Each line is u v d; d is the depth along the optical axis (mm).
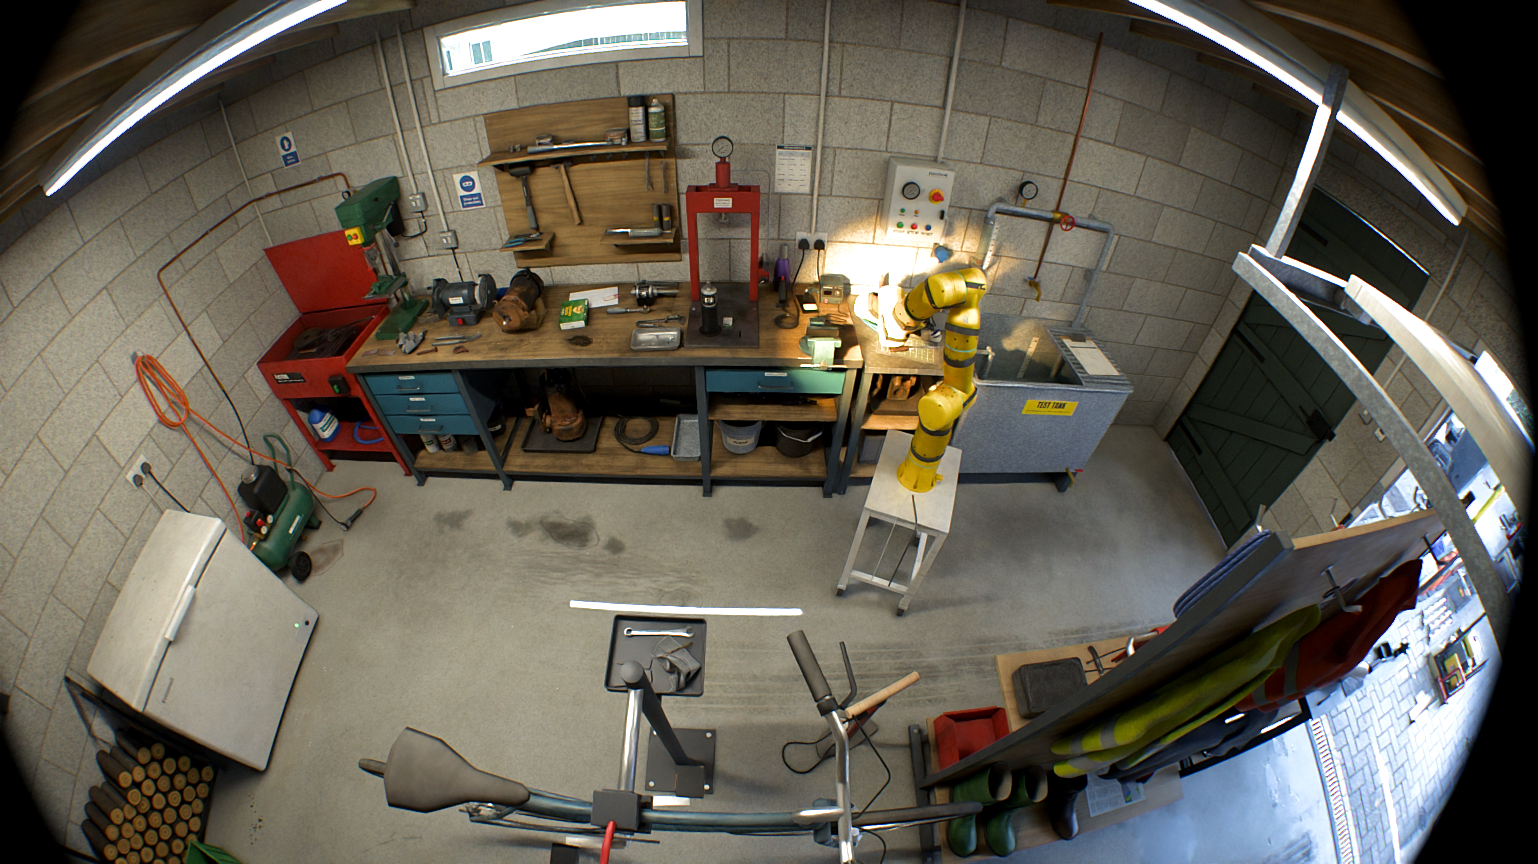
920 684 1976
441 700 1869
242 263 1948
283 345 2321
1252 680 658
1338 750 1292
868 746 1804
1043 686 1149
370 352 2114
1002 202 2044
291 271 2208
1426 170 394
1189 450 2724
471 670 1981
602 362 2058
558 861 1084
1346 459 1449
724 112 1885
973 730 1701
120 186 1050
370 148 1868
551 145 1843
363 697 1822
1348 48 359
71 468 975
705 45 1682
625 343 2105
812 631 2167
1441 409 864
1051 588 2260
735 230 2277
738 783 1714
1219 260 2126
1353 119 421
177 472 1603
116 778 785
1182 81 1504
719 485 2741
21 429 706
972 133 1880
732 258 2380
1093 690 796
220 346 1869
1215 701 708
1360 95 382
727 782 1716
